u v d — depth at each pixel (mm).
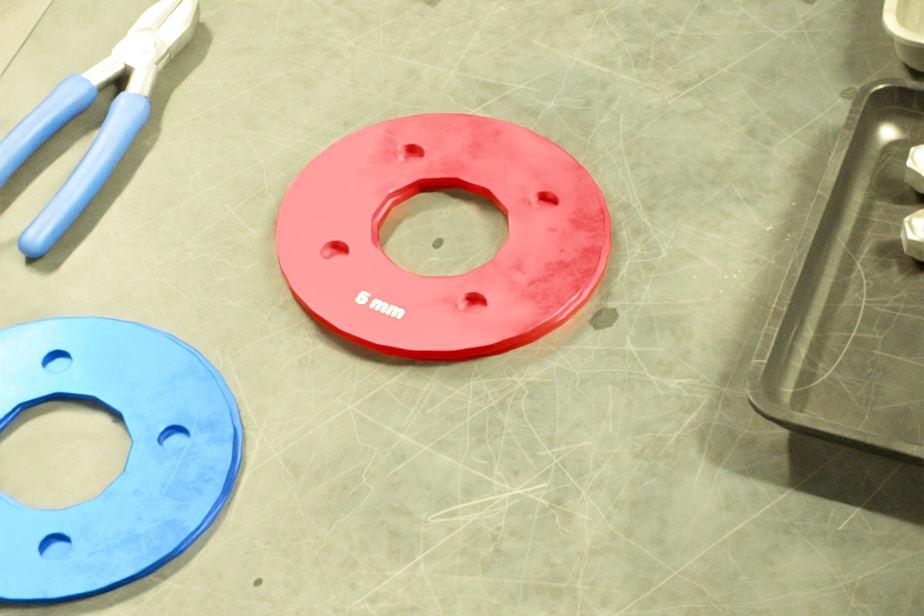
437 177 943
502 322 885
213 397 869
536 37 1018
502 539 824
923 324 878
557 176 941
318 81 1002
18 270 927
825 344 872
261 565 820
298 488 844
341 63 1010
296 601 808
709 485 839
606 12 1029
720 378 875
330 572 817
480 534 826
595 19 1025
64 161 971
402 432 861
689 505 832
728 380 874
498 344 880
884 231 913
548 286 898
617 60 1005
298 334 898
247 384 880
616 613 800
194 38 1025
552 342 890
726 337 889
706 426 858
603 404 867
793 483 838
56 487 848
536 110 984
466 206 945
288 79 1004
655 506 833
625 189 949
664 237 928
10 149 959
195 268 925
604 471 845
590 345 889
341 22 1030
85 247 935
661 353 885
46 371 880
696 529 825
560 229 920
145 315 907
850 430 817
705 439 854
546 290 897
